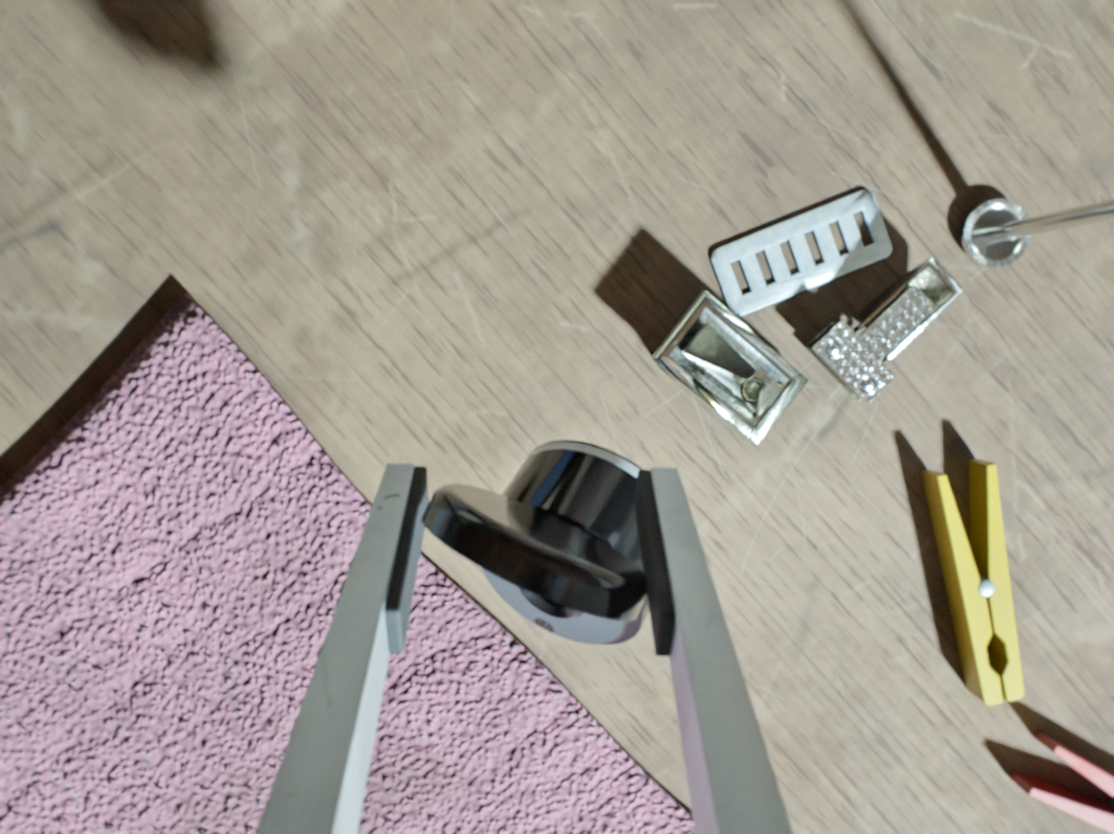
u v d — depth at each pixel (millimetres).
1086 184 268
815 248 266
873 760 283
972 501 274
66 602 261
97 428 256
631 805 275
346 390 264
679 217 263
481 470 268
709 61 259
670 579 118
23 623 261
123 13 250
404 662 267
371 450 266
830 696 280
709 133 261
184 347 255
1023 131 265
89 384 260
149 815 270
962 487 275
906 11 260
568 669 275
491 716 270
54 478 257
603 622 154
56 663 263
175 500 259
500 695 270
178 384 256
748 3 258
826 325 266
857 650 279
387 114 256
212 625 264
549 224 262
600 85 258
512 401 266
